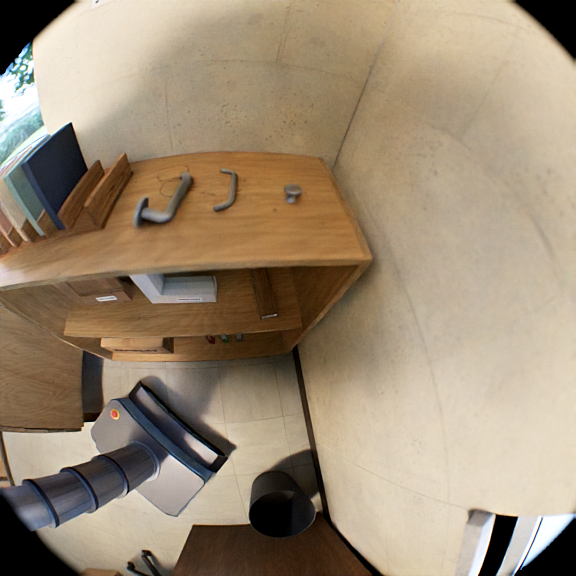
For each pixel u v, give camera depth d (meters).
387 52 0.202
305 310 0.665
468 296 0.200
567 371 0.062
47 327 0.366
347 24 0.165
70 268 0.209
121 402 0.605
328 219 0.361
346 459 0.505
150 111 0.269
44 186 0.140
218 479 0.705
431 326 0.262
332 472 0.604
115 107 0.217
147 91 0.224
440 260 0.242
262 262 0.294
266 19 0.152
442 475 0.182
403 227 0.307
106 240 0.249
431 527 0.141
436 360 0.248
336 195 0.407
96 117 0.209
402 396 0.313
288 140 0.430
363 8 0.121
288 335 0.932
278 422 0.928
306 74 0.280
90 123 0.211
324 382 0.685
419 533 0.156
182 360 0.905
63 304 0.474
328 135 0.429
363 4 0.111
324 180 0.426
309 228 0.339
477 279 0.186
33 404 0.234
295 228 0.333
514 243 0.133
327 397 0.660
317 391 0.758
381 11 0.119
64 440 0.467
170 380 0.905
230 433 0.850
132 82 0.187
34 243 0.189
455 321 0.220
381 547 0.226
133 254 0.250
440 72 0.137
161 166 0.359
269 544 0.417
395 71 0.212
